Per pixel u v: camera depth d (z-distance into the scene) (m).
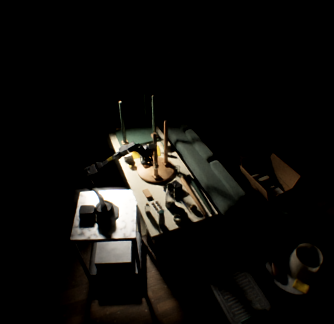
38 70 3.359
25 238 2.621
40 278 2.295
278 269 1.814
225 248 2.087
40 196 3.072
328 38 4.339
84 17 3.199
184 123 2.744
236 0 3.685
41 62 3.294
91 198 2.115
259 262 2.432
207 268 2.400
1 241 2.535
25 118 3.705
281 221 2.092
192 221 1.891
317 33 4.528
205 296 1.842
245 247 2.083
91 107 3.605
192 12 3.806
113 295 2.202
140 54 3.520
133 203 2.078
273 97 5.033
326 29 4.268
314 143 3.156
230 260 2.144
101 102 3.618
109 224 1.923
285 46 4.675
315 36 4.593
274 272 1.798
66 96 3.759
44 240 2.611
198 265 2.425
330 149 3.058
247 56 4.215
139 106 4.334
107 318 2.049
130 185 2.164
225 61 4.413
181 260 2.466
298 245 1.811
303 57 4.636
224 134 3.293
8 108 3.495
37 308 2.081
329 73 4.219
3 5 2.734
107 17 3.289
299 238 2.620
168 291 2.235
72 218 2.834
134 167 2.328
